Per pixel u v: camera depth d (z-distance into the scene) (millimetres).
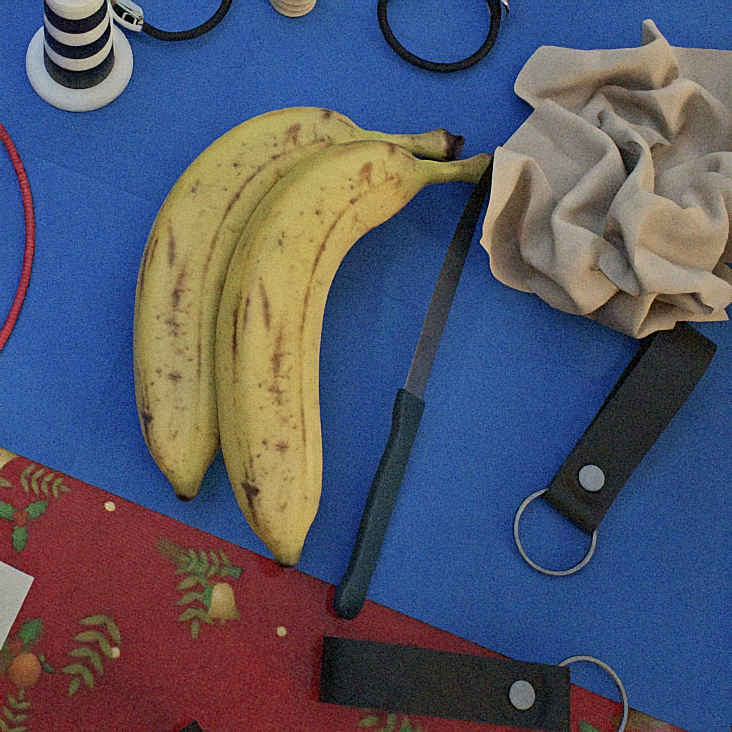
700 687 486
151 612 486
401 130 563
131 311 527
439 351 528
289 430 465
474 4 587
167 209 509
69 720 471
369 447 512
